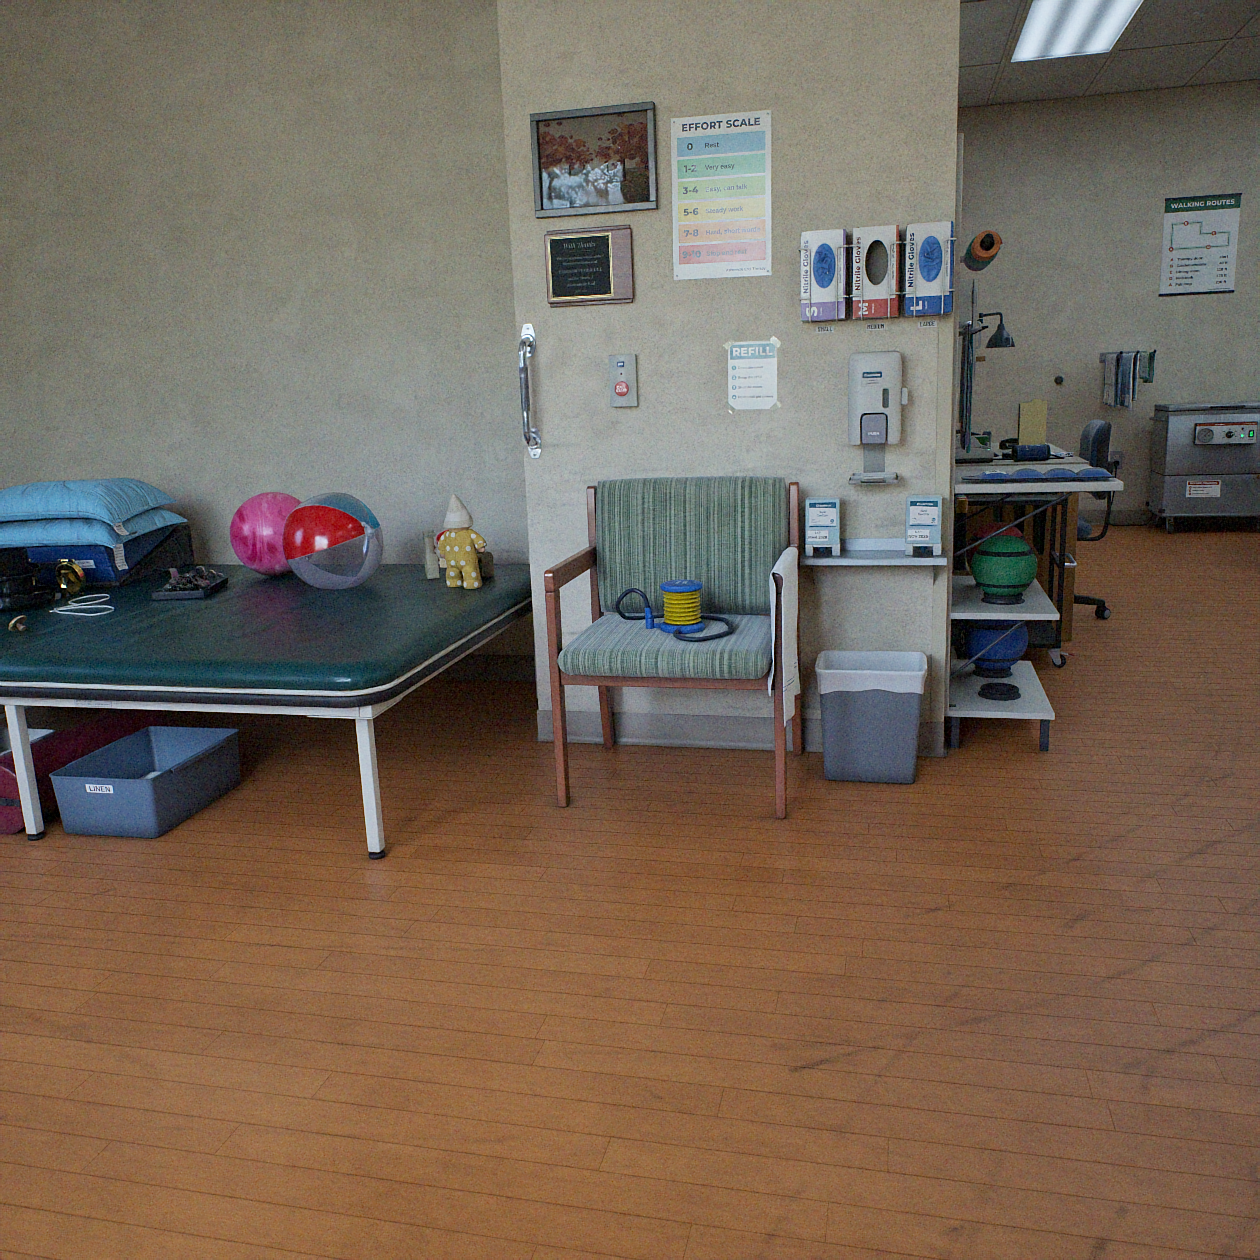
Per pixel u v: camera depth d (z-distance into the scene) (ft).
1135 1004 6.491
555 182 10.434
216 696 8.718
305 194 13.483
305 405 14.108
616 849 8.952
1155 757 10.520
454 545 11.373
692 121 10.052
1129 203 24.266
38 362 14.889
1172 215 24.114
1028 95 23.760
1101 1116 5.538
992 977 6.842
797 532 10.262
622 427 10.843
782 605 8.862
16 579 11.296
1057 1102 5.657
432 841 9.264
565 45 10.170
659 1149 5.434
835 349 10.208
